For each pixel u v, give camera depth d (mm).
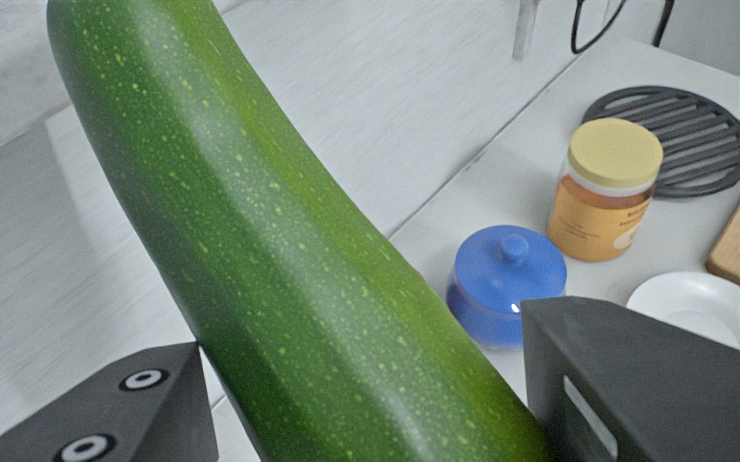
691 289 497
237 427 461
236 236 111
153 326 383
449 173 609
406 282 116
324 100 404
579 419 96
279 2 334
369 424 102
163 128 114
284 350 107
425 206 586
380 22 409
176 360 115
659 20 911
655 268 529
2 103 198
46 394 343
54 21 121
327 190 121
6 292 292
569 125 643
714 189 559
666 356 95
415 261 547
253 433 114
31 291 303
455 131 573
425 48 466
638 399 84
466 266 453
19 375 322
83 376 358
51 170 280
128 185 118
